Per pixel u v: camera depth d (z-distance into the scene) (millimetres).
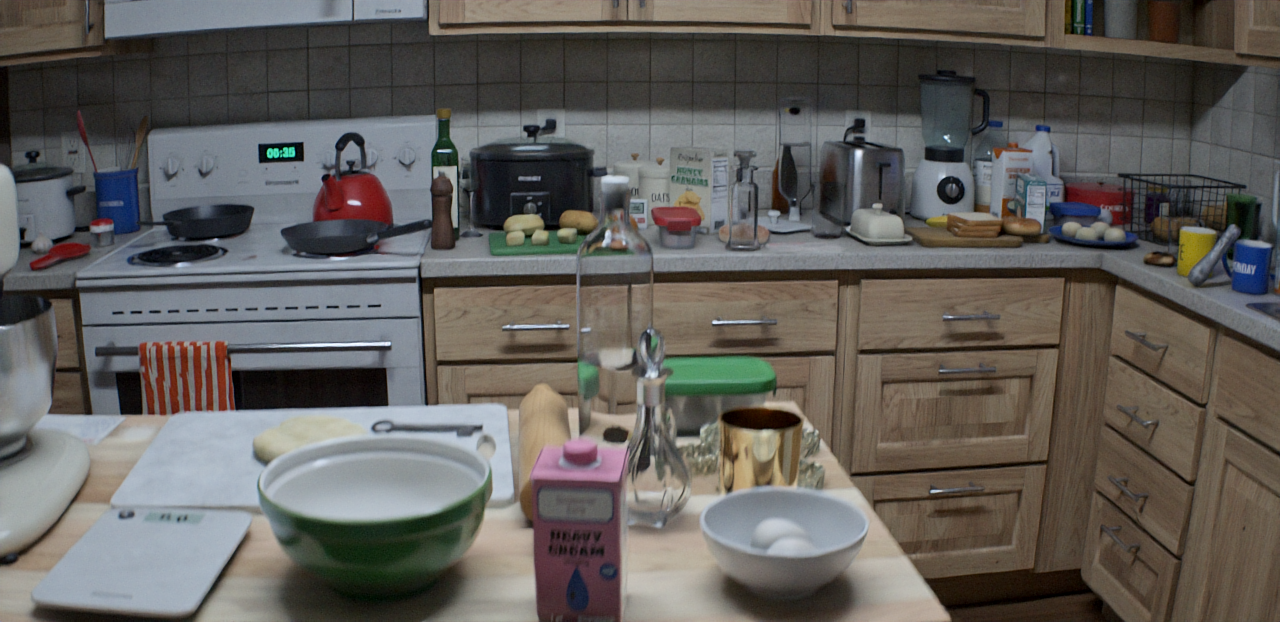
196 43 2761
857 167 2709
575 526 871
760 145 3015
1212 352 2116
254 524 1061
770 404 1450
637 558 1019
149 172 2741
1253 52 2318
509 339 2422
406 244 2524
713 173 2613
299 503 983
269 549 1009
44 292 2282
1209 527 2094
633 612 920
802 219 2882
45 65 2711
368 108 2864
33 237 2519
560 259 2380
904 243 2546
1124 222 2763
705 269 2422
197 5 2372
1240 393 1993
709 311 2461
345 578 877
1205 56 2789
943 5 2658
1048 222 2931
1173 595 2246
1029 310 2554
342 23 2467
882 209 2738
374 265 2305
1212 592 2072
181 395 2259
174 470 1157
